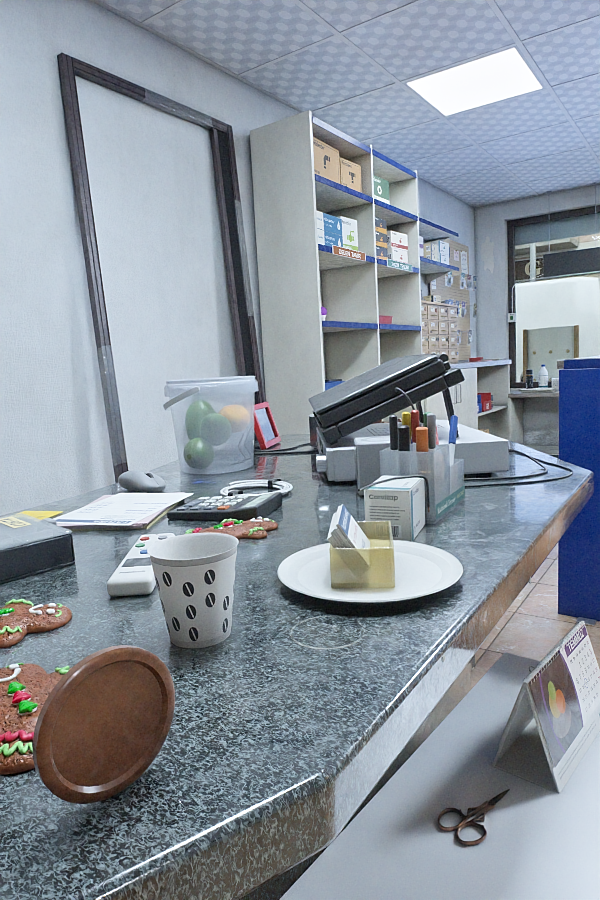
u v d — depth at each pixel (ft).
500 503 2.958
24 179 6.727
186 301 8.841
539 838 2.202
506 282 18.728
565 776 2.486
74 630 1.742
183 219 8.737
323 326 9.579
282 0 7.582
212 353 9.329
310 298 9.541
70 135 7.048
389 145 12.996
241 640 1.622
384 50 8.964
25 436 6.844
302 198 9.369
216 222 9.307
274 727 1.220
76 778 0.992
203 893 0.940
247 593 1.960
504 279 18.621
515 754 2.674
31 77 6.746
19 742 1.146
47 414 7.062
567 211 17.614
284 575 2.001
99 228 7.566
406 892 2.009
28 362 6.845
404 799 2.444
